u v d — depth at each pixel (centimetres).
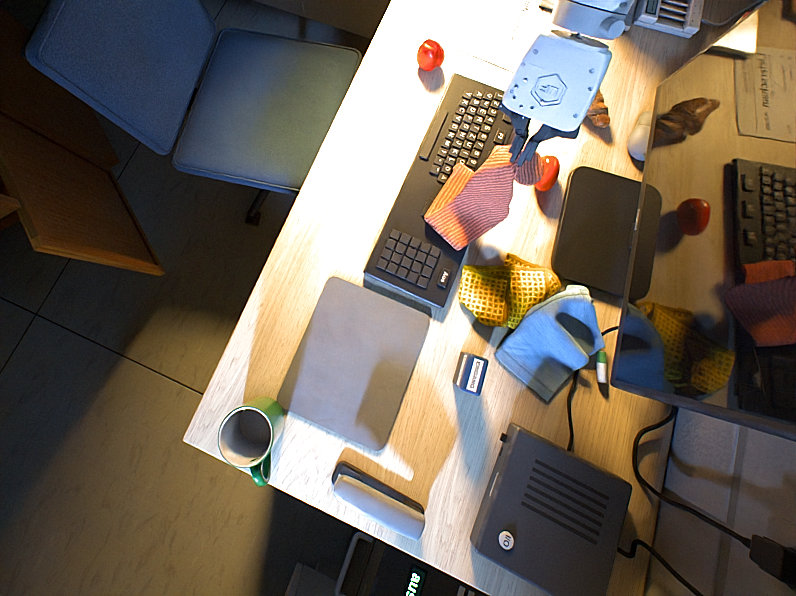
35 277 149.2
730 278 44.3
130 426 134.8
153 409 136.0
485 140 77.7
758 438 52.8
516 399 67.1
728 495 53.9
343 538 124.7
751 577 47.7
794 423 33.9
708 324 45.2
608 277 70.7
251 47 119.3
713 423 59.6
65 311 145.6
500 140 77.6
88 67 79.0
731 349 41.5
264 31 175.9
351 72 117.2
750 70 51.1
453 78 81.9
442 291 70.6
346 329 70.4
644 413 66.0
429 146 77.6
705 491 57.0
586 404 66.6
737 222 45.7
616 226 73.1
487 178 63.6
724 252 46.1
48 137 116.1
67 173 115.7
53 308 146.0
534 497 59.6
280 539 125.0
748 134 48.1
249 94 115.1
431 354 69.3
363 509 58.4
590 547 57.8
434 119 79.5
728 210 47.5
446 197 74.3
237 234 151.7
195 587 122.4
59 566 124.8
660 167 63.3
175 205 155.4
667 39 85.0
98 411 136.3
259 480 57.6
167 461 131.7
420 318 70.6
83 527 127.3
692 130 58.5
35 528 127.6
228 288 146.4
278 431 61.3
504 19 87.1
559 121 51.0
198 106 114.7
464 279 71.4
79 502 129.2
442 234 71.6
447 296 70.4
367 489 59.3
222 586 122.2
